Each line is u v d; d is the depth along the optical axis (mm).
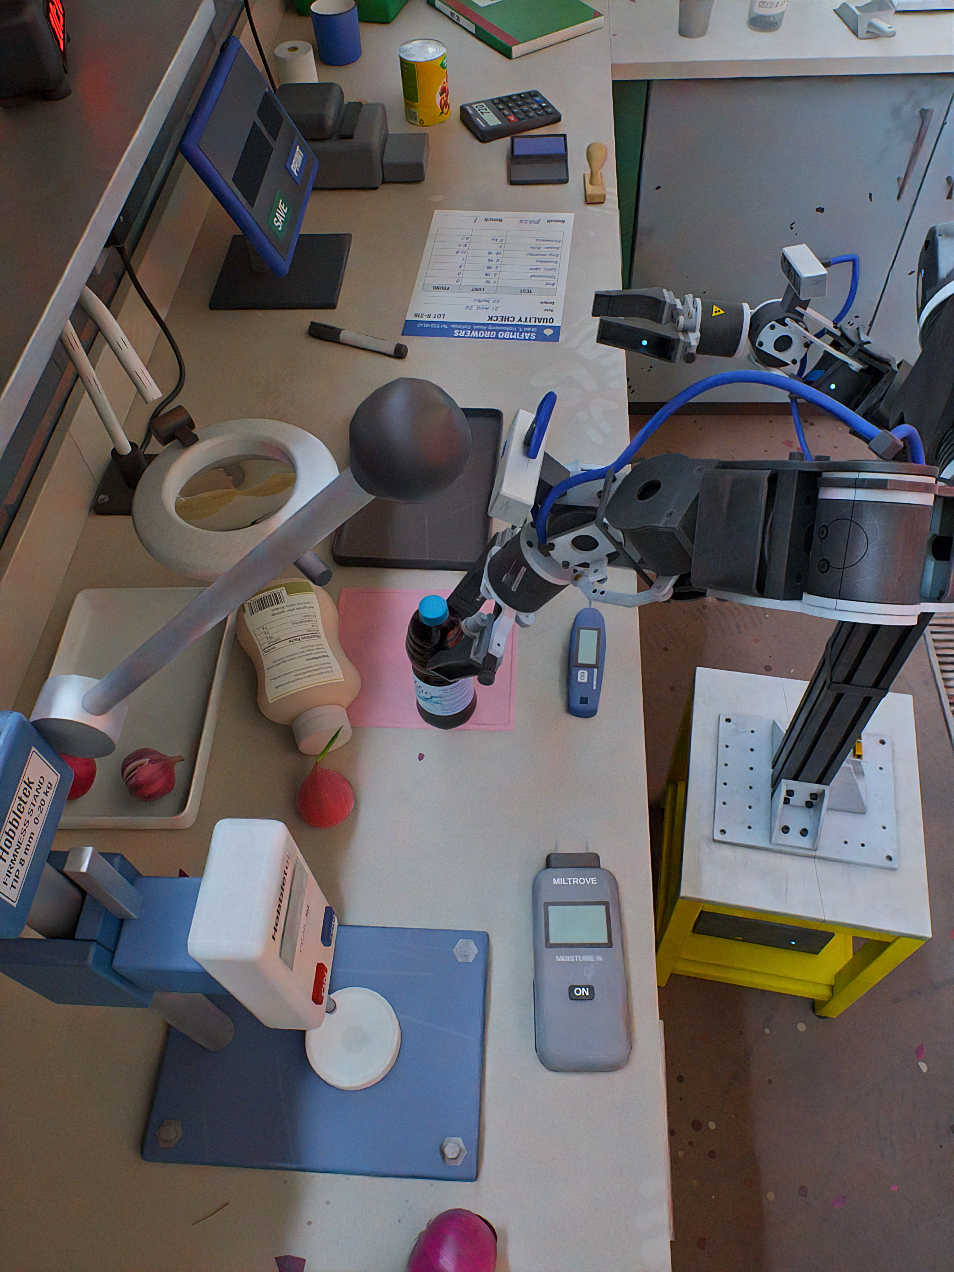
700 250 1947
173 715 913
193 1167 692
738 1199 1427
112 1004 525
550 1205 668
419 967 749
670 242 1936
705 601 2070
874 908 1200
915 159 1722
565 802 844
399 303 1273
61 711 395
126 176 635
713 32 1678
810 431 2354
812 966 1473
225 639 932
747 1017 1575
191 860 830
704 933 1501
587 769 861
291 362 1213
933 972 1601
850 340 988
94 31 746
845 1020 1564
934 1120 1474
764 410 2380
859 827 1252
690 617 2047
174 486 772
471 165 1464
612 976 722
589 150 1341
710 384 547
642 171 1816
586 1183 674
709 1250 1392
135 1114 715
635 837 821
